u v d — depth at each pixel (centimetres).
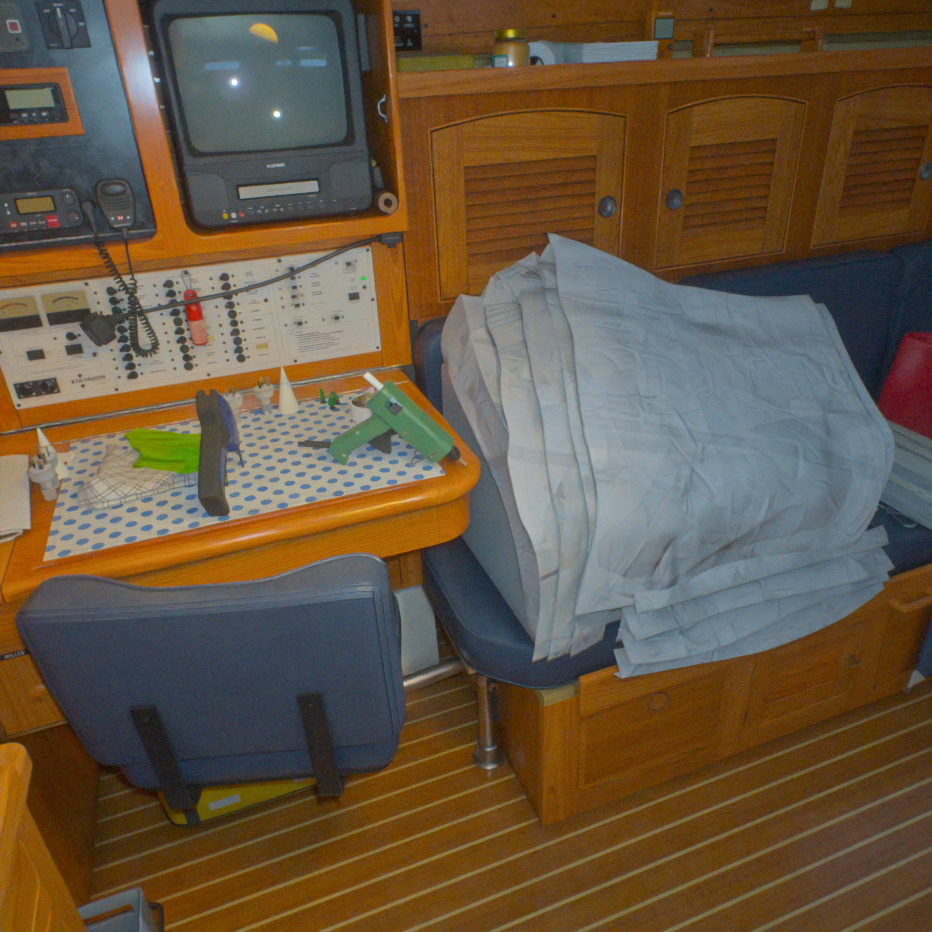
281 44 124.9
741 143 167.8
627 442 111.6
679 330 132.1
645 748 148.1
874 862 138.1
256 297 143.8
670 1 172.3
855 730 165.1
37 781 124.1
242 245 133.7
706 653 129.0
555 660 128.4
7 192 121.8
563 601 112.2
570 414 114.0
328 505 110.9
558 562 108.6
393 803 153.8
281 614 90.1
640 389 118.3
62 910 71.5
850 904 131.5
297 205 136.3
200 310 138.8
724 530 113.4
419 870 140.6
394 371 158.5
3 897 54.8
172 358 143.2
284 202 135.3
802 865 138.2
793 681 157.6
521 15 162.2
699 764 157.7
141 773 109.4
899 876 135.5
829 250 189.0
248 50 123.4
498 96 143.6
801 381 128.7
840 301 184.8
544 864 140.6
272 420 138.2
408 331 158.3
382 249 148.8
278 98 127.9
